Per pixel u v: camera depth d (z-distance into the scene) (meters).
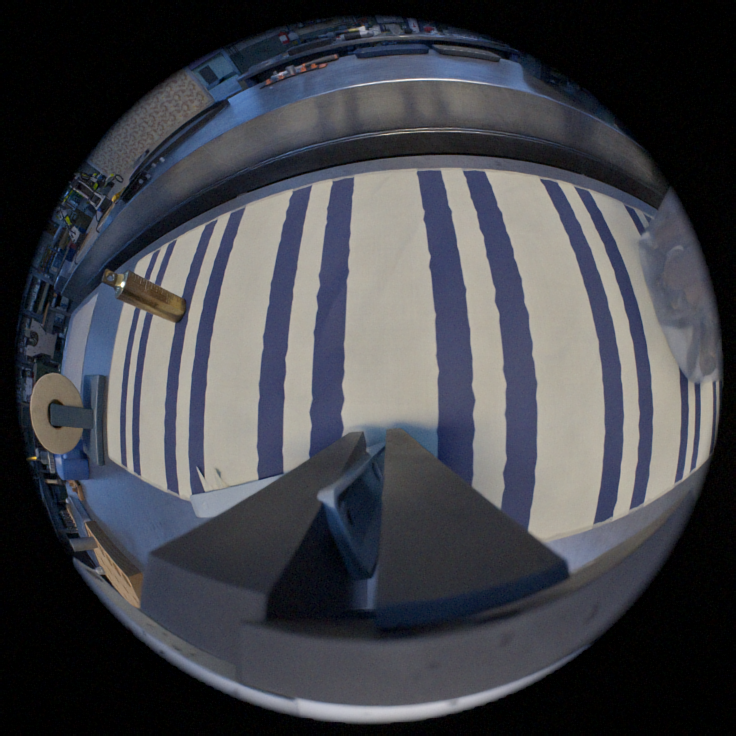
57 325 2.432
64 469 0.159
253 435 0.155
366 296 0.154
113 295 0.255
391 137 0.182
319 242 0.170
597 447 0.109
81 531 0.208
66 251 1.489
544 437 0.119
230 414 0.161
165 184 0.188
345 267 0.161
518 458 0.121
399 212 0.161
